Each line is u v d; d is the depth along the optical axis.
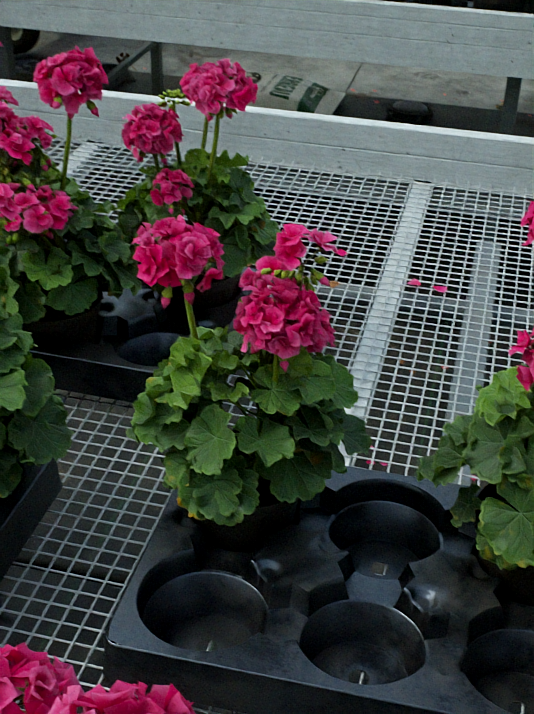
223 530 0.916
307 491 0.865
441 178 1.752
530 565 0.849
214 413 0.828
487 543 0.841
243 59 4.845
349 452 0.875
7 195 0.844
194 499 0.837
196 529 0.912
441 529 0.948
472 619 0.833
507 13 2.359
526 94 4.524
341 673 0.860
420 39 2.429
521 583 0.870
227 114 1.145
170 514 0.928
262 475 0.844
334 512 0.966
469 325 1.423
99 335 1.227
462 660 0.827
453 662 0.822
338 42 2.480
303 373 0.836
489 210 1.786
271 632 0.843
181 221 0.801
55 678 0.488
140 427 0.886
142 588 0.857
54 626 1.912
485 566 0.897
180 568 0.893
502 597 0.875
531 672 0.867
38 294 1.080
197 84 1.104
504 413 0.815
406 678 0.780
